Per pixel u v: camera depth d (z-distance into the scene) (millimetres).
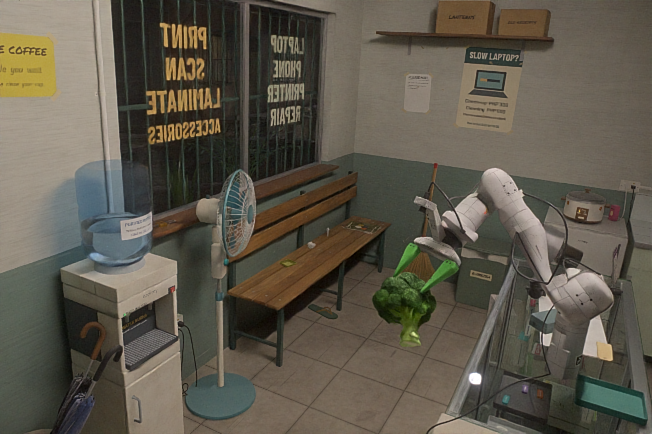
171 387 2175
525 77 3608
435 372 3024
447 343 3343
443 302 3912
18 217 1798
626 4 3220
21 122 1745
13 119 1718
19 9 1666
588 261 3211
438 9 3551
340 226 4182
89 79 1953
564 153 3609
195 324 2837
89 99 1970
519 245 1132
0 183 1718
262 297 2902
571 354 1452
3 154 1709
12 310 1840
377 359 3126
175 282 2076
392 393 2813
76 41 1874
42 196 1867
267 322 3488
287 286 3056
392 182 4290
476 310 3811
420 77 3960
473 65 3753
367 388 2845
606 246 3140
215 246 2415
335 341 3300
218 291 2512
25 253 1847
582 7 3339
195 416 2553
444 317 3683
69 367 2115
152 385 2062
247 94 2977
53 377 2052
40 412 2025
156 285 1983
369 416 2622
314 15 3494
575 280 1046
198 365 2932
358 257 4627
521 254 3927
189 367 2858
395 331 3459
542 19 3263
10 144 1724
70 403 1842
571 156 3592
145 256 2089
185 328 2763
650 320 3097
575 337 1435
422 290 1086
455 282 4241
